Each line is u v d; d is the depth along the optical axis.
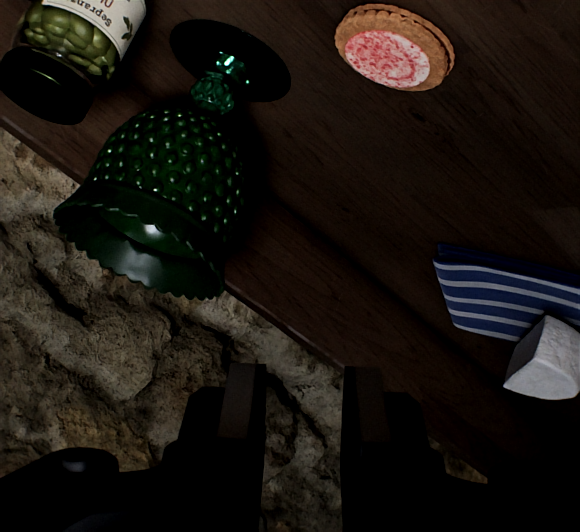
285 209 0.964
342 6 0.670
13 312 0.850
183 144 0.695
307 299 0.977
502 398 1.158
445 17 0.641
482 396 1.136
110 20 0.676
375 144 0.807
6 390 0.852
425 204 0.861
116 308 0.916
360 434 0.177
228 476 0.159
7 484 0.154
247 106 0.827
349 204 0.912
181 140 0.699
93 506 0.156
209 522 0.136
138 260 0.772
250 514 0.178
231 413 0.184
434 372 1.086
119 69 0.849
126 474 0.169
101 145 0.840
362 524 0.168
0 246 0.842
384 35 0.657
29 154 0.866
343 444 0.201
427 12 0.644
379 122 0.777
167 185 0.686
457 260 0.907
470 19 0.634
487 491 0.161
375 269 1.011
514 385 0.975
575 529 0.146
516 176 0.772
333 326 0.997
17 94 0.688
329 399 1.059
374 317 1.032
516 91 0.681
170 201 0.680
